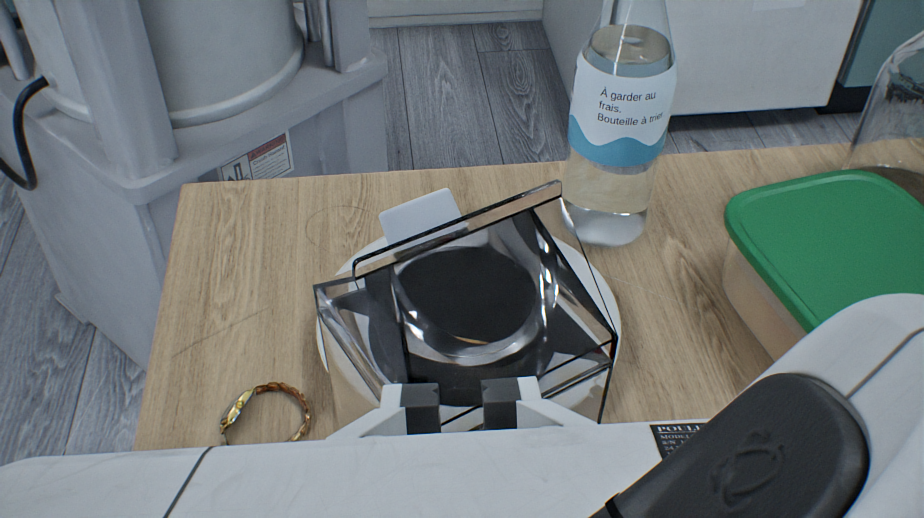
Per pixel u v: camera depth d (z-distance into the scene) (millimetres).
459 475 172
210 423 526
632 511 79
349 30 1231
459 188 688
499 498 164
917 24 1862
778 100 1957
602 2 1744
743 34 1831
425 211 293
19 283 1640
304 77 1254
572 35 2020
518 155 1945
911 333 69
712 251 640
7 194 1822
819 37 1859
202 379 549
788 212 579
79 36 968
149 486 174
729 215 573
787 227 568
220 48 1123
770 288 538
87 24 946
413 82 2149
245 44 1147
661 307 599
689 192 688
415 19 2328
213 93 1155
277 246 637
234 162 1269
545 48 2272
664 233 653
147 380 549
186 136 1148
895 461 61
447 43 2283
